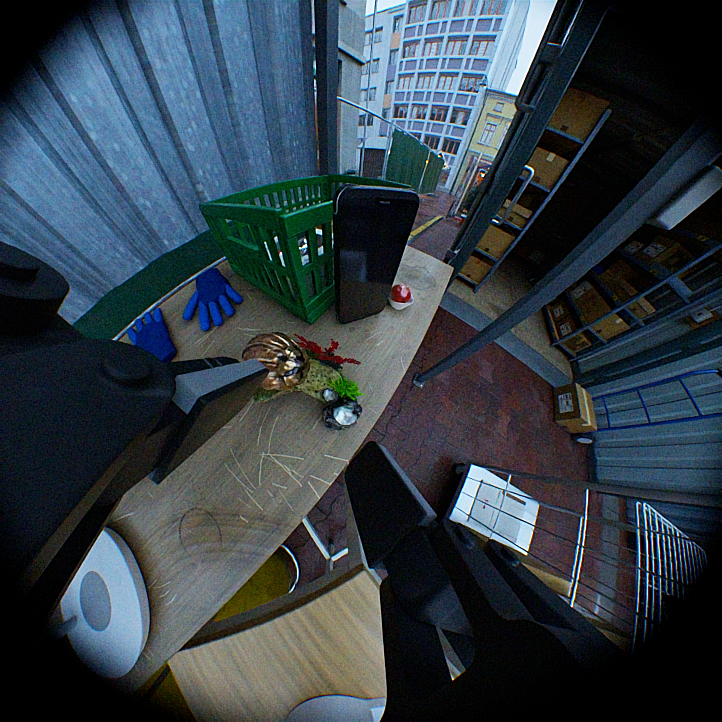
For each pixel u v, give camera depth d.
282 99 0.196
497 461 0.737
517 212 0.909
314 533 0.475
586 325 0.900
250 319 0.254
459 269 0.480
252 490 0.124
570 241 1.691
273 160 0.310
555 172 0.516
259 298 0.283
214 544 0.082
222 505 0.108
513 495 0.498
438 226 3.171
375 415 0.184
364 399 0.194
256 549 0.089
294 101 0.214
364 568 0.111
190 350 0.211
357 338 0.245
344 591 0.089
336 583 0.098
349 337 0.245
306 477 0.140
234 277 0.321
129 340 0.206
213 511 0.102
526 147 0.152
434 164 4.373
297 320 0.258
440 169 5.139
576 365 1.094
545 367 1.158
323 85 0.203
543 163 0.534
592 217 1.190
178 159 0.159
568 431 0.766
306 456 0.153
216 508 0.105
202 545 0.078
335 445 0.162
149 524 0.072
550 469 0.638
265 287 0.257
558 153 0.521
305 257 0.222
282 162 0.333
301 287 0.181
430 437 0.859
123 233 0.153
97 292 0.151
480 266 1.499
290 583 0.368
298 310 0.236
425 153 3.356
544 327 1.511
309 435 0.166
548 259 2.290
